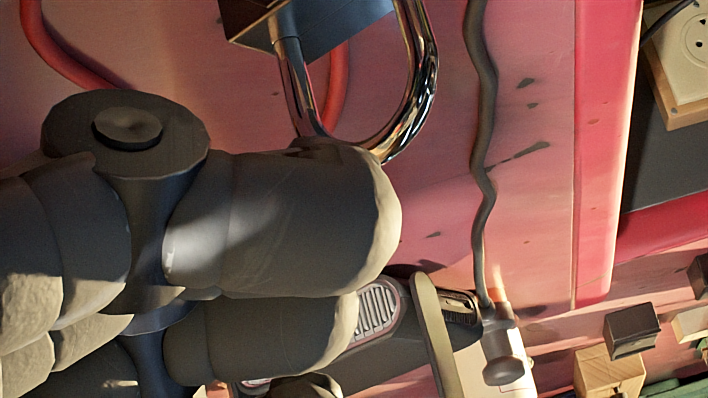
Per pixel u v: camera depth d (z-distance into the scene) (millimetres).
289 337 121
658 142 933
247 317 121
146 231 86
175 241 87
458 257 631
